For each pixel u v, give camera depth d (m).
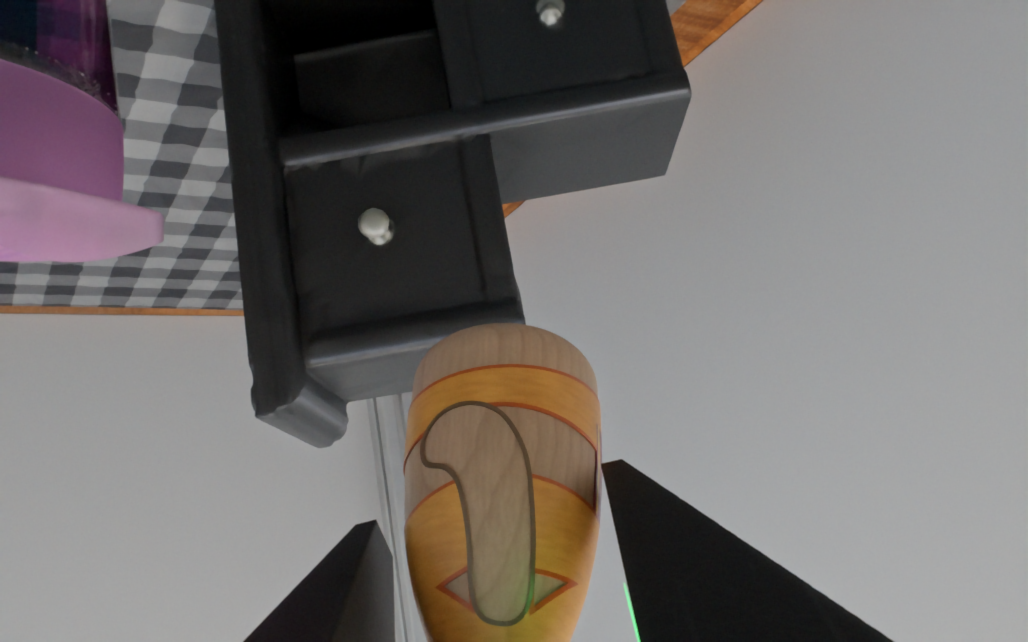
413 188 0.390
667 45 0.402
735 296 0.551
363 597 0.085
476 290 0.376
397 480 0.896
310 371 0.374
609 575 0.656
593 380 0.102
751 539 0.538
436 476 0.091
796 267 0.510
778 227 0.522
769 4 0.529
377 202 0.389
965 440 0.423
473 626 0.083
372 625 0.086
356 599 0.083
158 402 0.839
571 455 0.092
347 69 0.470
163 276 0.777
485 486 0.088
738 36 0.550
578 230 0.692
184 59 0.491
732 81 0.554
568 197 0.703
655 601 0.066
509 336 0.098
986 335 0.415
